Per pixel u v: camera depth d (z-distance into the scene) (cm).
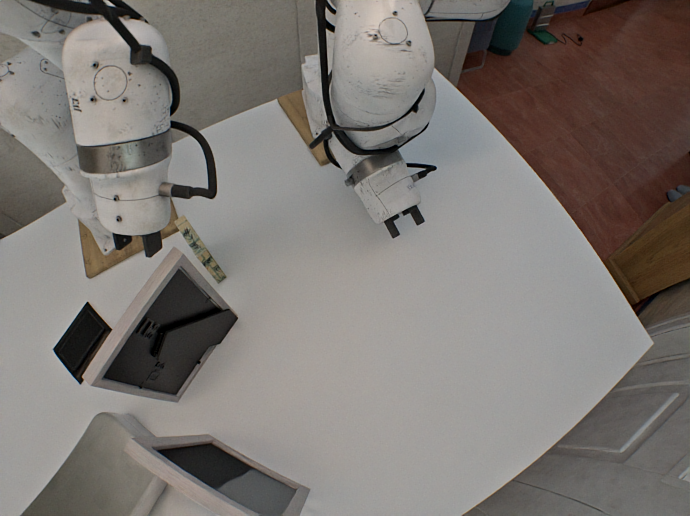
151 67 20.2
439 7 25.4
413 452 41.5
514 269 52.0
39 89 29.9
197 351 43.1
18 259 51.4
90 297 49.0
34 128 31.0
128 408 42.5
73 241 53.0
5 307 47.6
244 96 118.1
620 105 200.6
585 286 50.9
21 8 16.0
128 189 23.6
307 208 55.8
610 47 234.0
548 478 76.5
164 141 24.2
